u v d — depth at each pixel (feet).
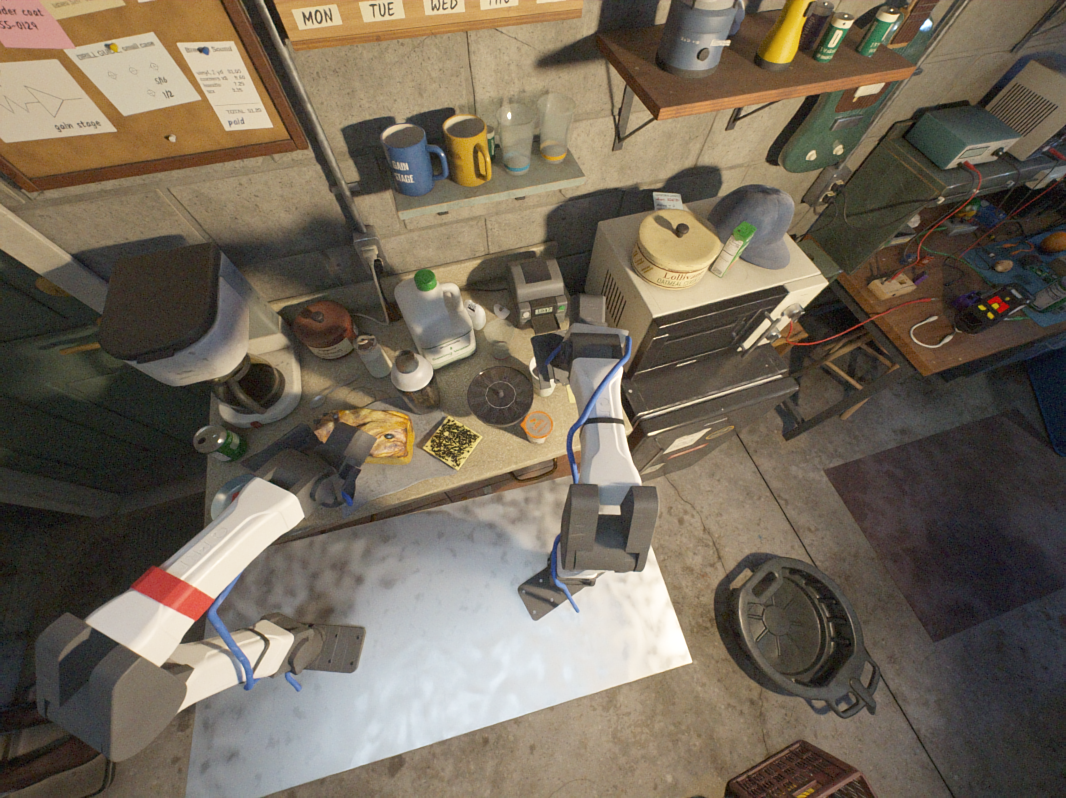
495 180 2.628
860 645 4.599
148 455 5.053
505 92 2.514
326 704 2.208
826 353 6.498
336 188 2.676
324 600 2.443
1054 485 6.074
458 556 2.578
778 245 3.100
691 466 6.084
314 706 2.203
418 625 2.394
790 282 3.024
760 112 3.241
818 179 4.139
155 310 2.246
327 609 2.421
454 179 2.577
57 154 2.057
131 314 2.230
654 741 4.553
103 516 5.541
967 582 5.407
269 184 2.549
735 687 4.808
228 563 1.369
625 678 2.297
